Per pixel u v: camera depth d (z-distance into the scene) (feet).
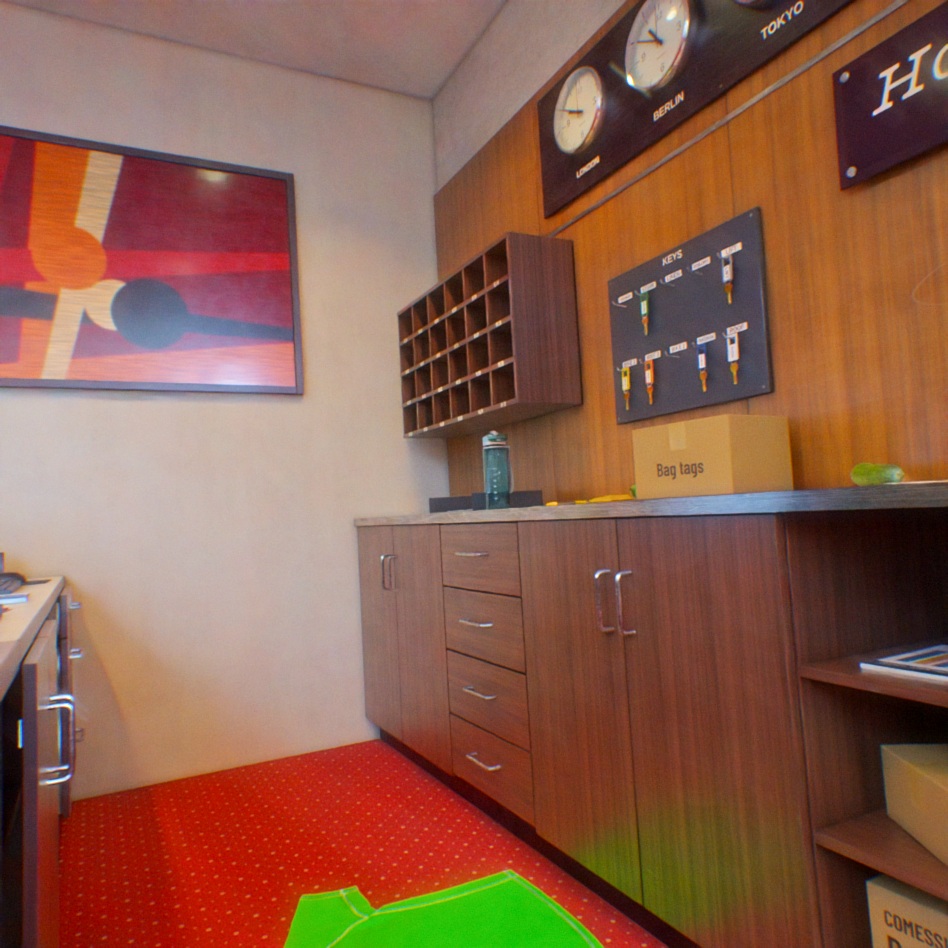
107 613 8.742
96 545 8.744
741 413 5.916
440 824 7.179
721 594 4.252
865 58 4.840
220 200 9.632
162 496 9.096
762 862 4.052
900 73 4.639
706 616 4.361
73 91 9.017
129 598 8.854
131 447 8.986
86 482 8.747
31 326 8.585
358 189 10.538
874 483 4.366
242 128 9.877
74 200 8.884
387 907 5.693
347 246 10.399
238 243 9.690
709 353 6.134
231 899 6.005
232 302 9.598
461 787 7.842
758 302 5.679
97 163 9.026
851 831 3.809
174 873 6.521
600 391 7.538
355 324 10.364
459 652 7.423
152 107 9.399
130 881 6.433
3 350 8.447
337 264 10.314
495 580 6.649
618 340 7.180
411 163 10.939
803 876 3.822
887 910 3.690
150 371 9.102
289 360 9.868
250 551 9.505
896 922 3.654
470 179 9.973
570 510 5.509
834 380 5.180
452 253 10.519
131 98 9.298
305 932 5.436
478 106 9.862
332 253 10.294
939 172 4.537
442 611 7.688
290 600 9.681
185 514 9.196
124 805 8.212
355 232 10.468
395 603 8.894
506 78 9.198
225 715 9.229
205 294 9.458
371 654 9.718
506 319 7.590
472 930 5.329
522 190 8.795
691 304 6.304
